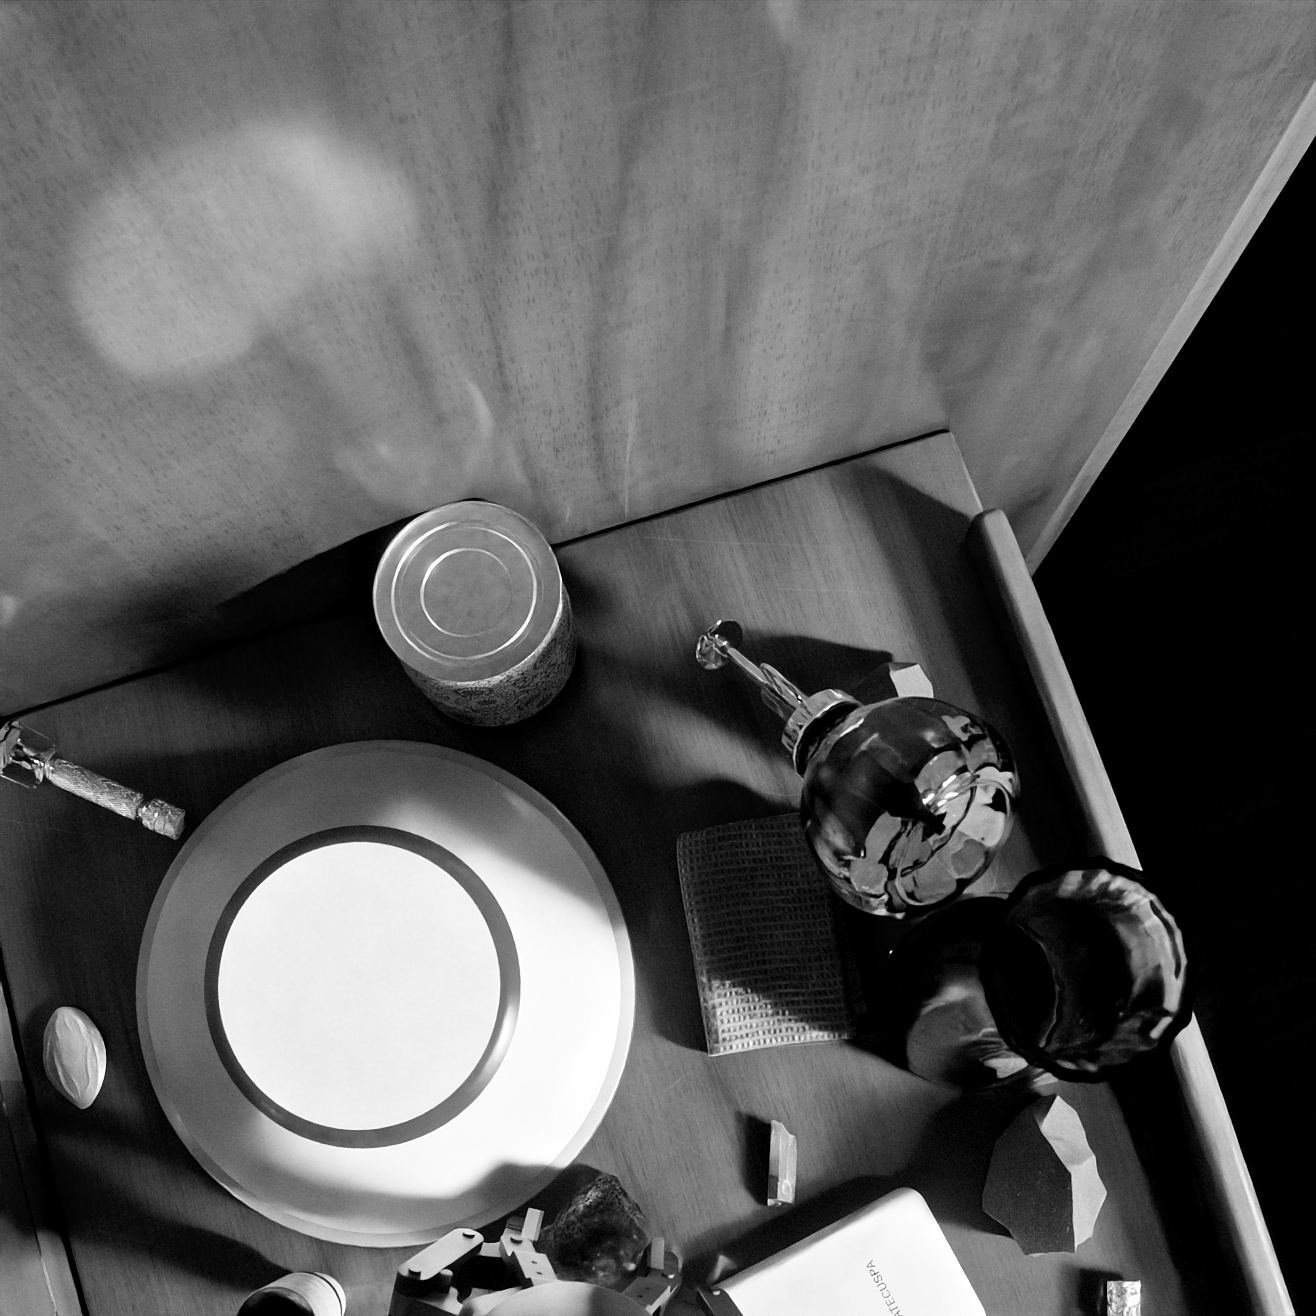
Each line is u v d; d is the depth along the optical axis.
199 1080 0.595
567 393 0.544
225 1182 0.599
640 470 0.634
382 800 0.622
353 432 0.519
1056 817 0.644
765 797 0.649
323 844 0.599
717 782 0.651
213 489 0.525
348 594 0.664
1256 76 0.465
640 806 0.649
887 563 0.678
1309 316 1.673
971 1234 0.595
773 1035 0.607
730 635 0.635
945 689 0.661
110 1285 0.593
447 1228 0.593
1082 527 1.604
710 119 0.407
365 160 0.376
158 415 0.463
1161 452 1.627
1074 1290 0.587
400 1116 0.568
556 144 0.396
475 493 0.603
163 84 0.323
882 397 0.639
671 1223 0.600
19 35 0.291
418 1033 0.577
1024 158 0.477
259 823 0.628
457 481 0.586
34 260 0.367
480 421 0.543
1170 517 1.606
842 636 0.669
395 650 0.590
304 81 0.339
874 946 0.630
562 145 0.397
